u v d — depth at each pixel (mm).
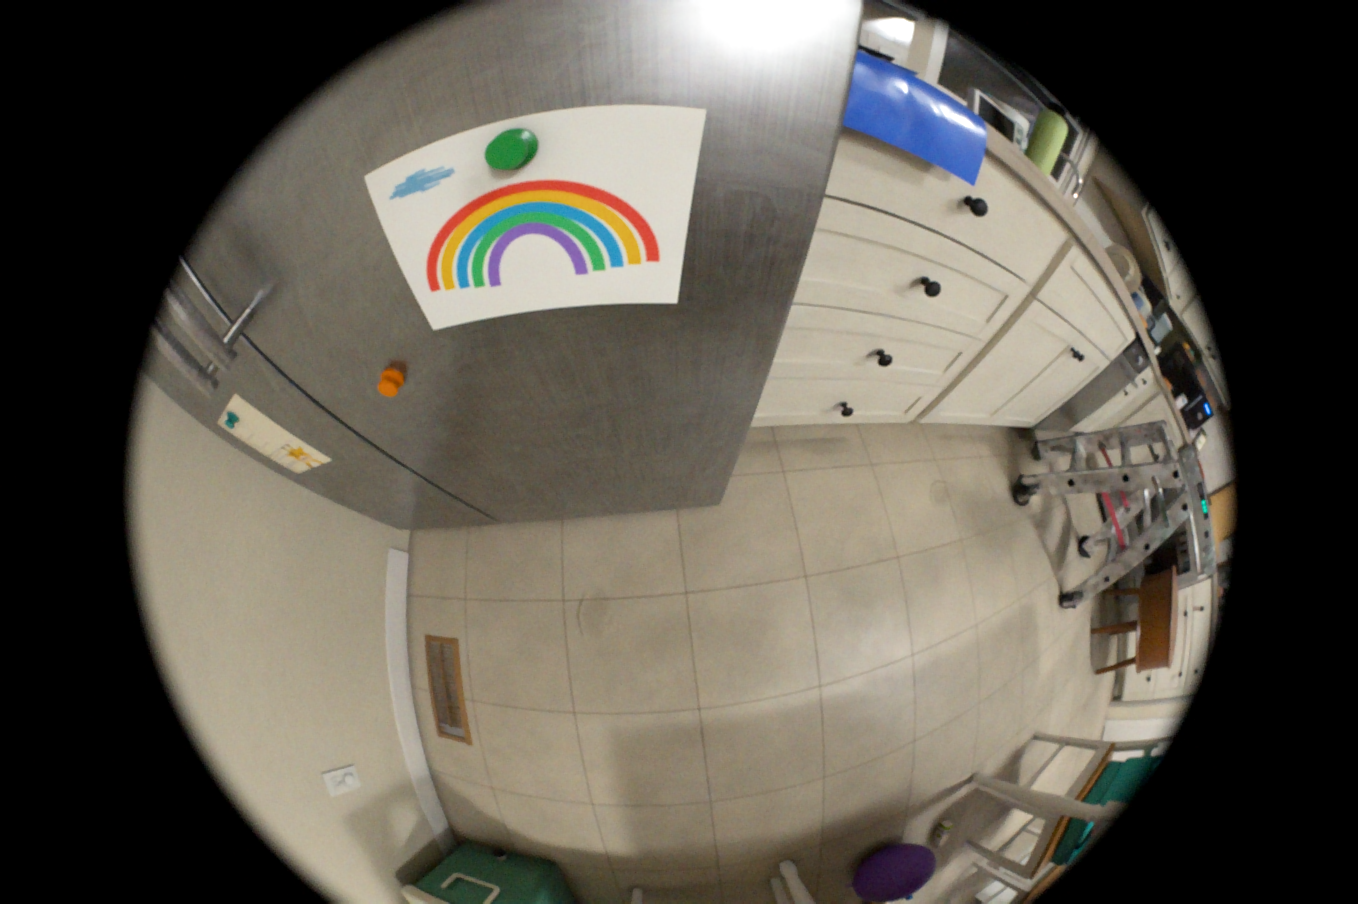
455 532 783
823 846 413
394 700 501
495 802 470
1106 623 519
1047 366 459
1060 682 489
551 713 609
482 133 61
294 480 318
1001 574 717
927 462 877
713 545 780
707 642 690
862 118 106
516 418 323
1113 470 353
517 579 740
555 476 480
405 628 656
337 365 169
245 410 128
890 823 415
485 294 170
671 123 81
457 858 263
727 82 54
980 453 899
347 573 491
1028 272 231
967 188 152
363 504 481
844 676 644
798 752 568
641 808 506
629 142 90
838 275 361
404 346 187
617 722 609
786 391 636
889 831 399
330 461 305
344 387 197
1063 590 655
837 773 530
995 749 454
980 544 762
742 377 304
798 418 744
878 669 643
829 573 749
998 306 339
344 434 263
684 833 469
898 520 801
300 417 199
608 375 283
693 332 243
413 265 125
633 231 149
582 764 556
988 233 204
